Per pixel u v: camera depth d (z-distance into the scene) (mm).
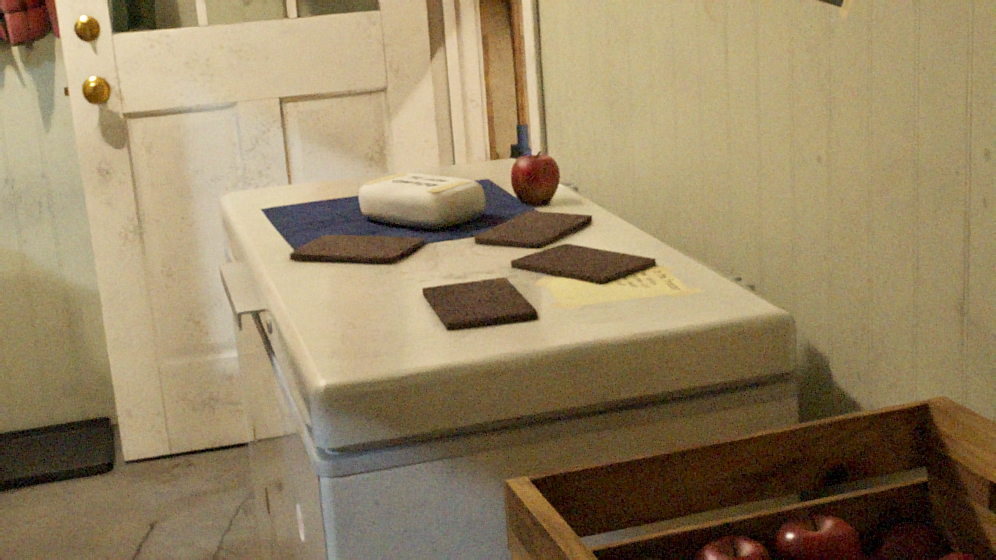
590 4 2285
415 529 1438
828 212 1604
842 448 1329
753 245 1810
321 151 3420
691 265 1709
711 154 1899
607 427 1470
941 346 1414
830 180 1589
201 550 2991
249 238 2011
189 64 3292
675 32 1961
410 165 3476
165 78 3287
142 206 3354
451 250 1862
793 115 1654
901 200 1449
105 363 3726
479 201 1997
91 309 3682
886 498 1357
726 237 1889
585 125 2393
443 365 1417
